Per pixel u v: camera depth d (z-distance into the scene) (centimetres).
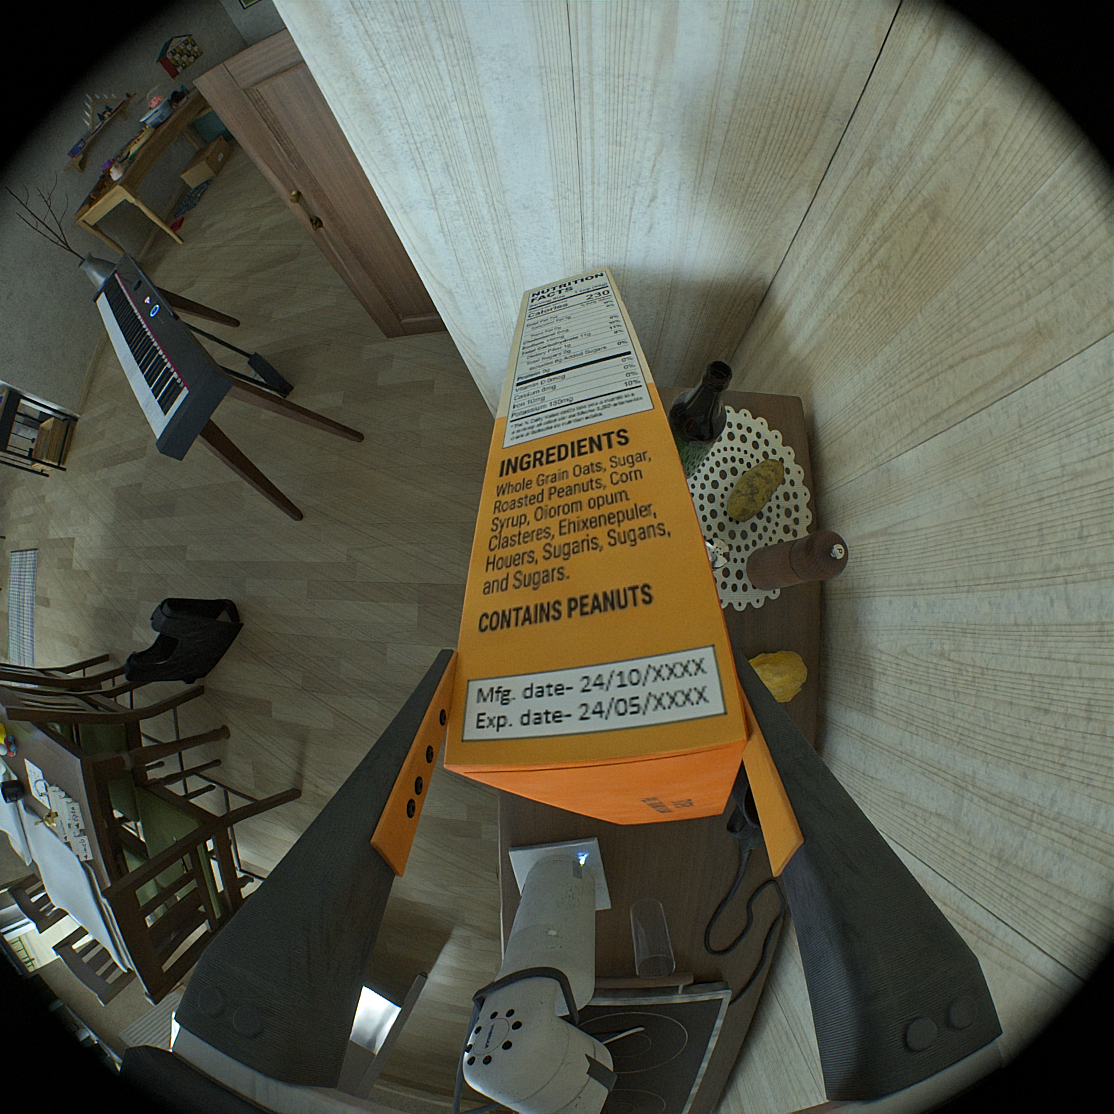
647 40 22.8
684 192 44.7
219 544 150.6
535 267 62.6
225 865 94.1
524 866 47.7
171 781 110.0
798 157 34.6
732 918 45.4
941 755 26.6
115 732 96.5
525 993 23.6
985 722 22.2
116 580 156.2
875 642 39.9
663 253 57.7
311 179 65.6
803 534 50.9
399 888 128.8
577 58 25.9
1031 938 9.9
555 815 49.6
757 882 45.9
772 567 43.3
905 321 30.6
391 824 5.9
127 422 168.1
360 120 31.4
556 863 45.5
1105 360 10.3
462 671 9.8
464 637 10.4
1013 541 20.9
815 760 6.0
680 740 7.3
